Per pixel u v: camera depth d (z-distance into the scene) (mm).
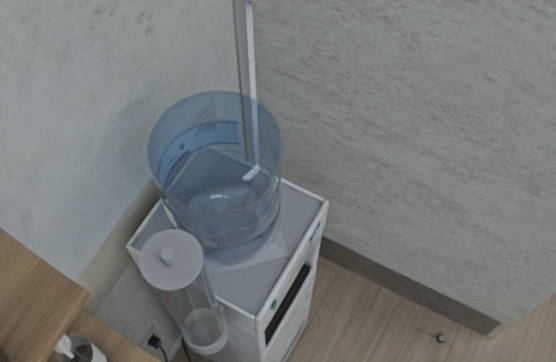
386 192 1502
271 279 1073
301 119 1435
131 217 1164
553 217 1188
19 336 584
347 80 1216
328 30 1117
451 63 1008
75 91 806
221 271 1067
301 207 1157
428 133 1213
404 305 2004
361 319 1978
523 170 1128
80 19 736
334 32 1112
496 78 972
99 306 1191
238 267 1072
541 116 977
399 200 1499
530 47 865
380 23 1025
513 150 1099
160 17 931
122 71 903
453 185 1314
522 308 1606
